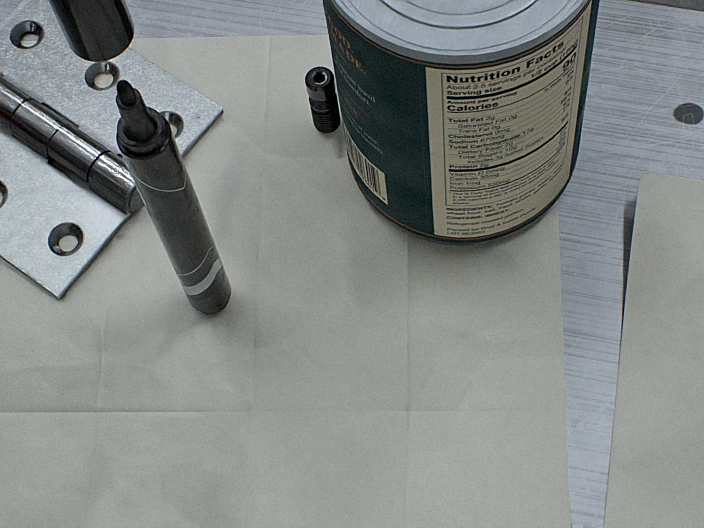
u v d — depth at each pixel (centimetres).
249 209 42.6
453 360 40.3
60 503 39.5
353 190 42.6
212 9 45.5
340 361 40.5
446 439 39.4
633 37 44.1
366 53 33.9
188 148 43.3
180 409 40.3
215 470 39.5
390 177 39.0
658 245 40.8
